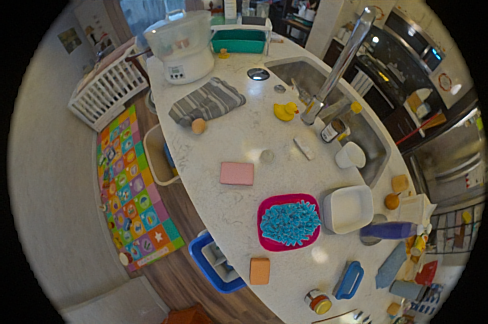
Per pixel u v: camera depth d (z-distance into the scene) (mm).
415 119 644
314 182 385
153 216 1135
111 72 974
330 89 291
